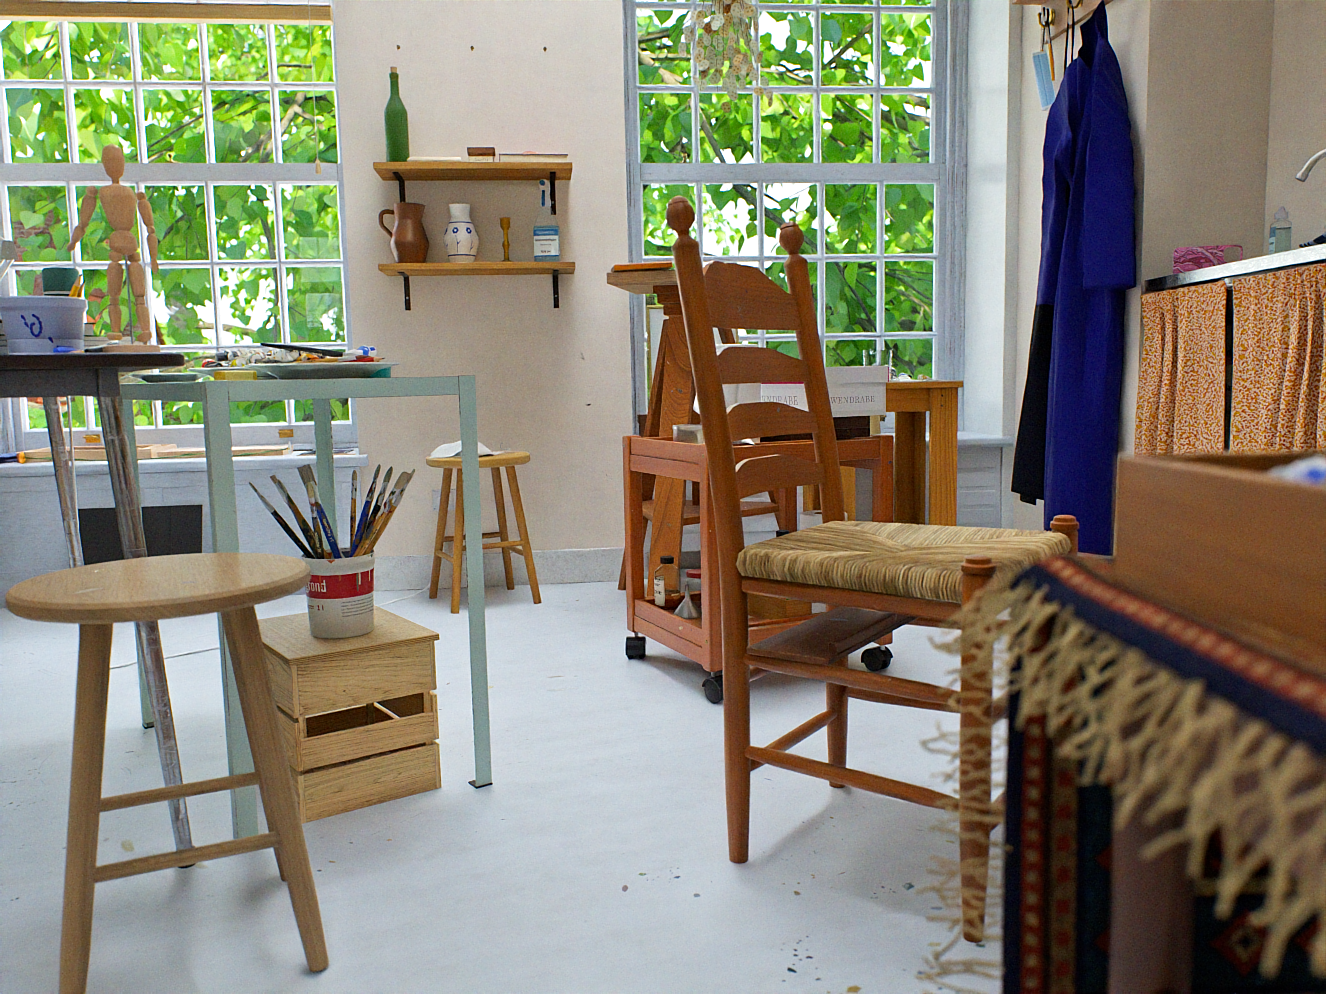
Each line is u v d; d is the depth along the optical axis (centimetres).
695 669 252.7
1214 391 251.8
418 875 150.7
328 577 175.1
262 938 134.5
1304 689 35.4
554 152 345.8
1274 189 289.9
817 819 166.7
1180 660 41.7
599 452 358.7
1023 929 63.1
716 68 358.2
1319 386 211.5
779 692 233.1
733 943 131.0
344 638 177.0
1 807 178.4
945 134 403.1
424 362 348.9
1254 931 63.0
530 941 132.5
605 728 211.8
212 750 204.0
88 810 116.1
